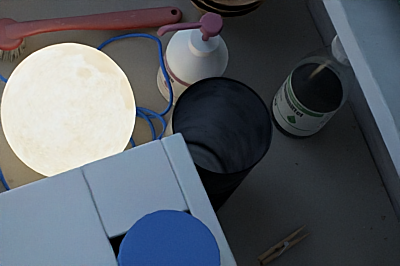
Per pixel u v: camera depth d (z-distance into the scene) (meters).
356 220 1.083
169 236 0.683
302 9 1.165
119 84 0.943
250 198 1.066
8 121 0.932
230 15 1.101
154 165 0.722
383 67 0.569
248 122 0.943
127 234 0.677
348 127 1.122
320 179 1.091
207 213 0.718
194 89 0.895
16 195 0.692
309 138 1.106
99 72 0.929
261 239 1.051
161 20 1.104
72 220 0.694
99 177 0.710
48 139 0.911
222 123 0.992
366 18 0.579
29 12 1.089
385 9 0.584
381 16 0.581
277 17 1.154
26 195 0.694
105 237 0.695
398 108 0.561
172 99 1.037
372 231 1.082
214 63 1.000
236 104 0.935
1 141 1.029
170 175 0.722
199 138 1.054
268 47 1.137
